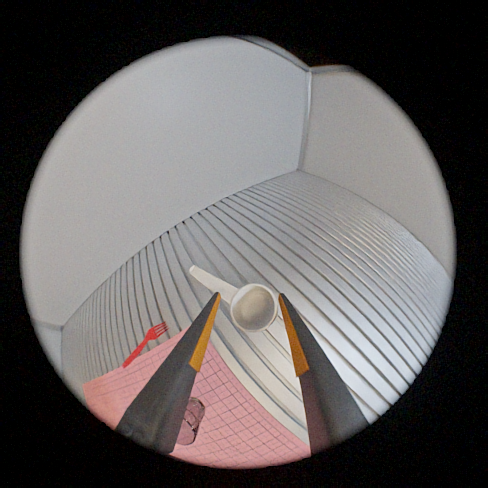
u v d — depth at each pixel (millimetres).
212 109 185
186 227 391
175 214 363
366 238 245
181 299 235
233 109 208
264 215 351
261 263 256
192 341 51
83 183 114
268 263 266
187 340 51
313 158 476
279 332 169
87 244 191
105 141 99
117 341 164
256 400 100
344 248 241
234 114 223
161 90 88
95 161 110
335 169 417
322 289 198
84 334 157
